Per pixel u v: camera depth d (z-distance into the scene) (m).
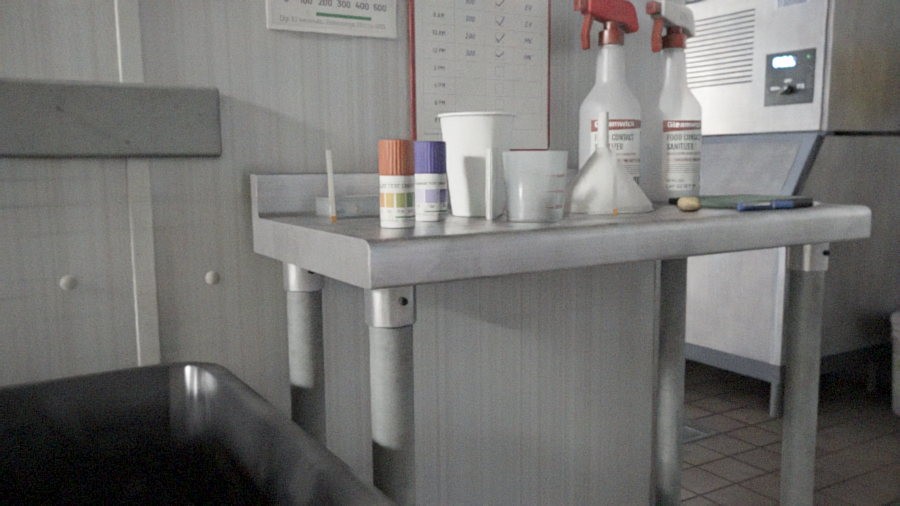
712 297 3.077
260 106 0.923
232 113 0.907
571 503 1.246
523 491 1.192
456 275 0.681
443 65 1.033
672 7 1.088
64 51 0.813
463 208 0.876
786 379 1.043
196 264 0.904
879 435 2.746
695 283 3.146
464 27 1.044
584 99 1.173
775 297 2.829
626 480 1.305
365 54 0.984
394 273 0.649
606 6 1.048
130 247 0.865
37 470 0.791
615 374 1.266
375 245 0.640
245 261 0.933
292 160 0.950
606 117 0.937
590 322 1.226
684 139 1.095
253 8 0.907
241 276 0.932
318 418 0.916
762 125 3.040
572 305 1.204
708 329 3.107
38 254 0.820
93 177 0.839
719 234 0.849
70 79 0.818
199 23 0.878
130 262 0.867
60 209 0.826
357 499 0.517
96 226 0.845
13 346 0.817
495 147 0.859
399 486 0.715
